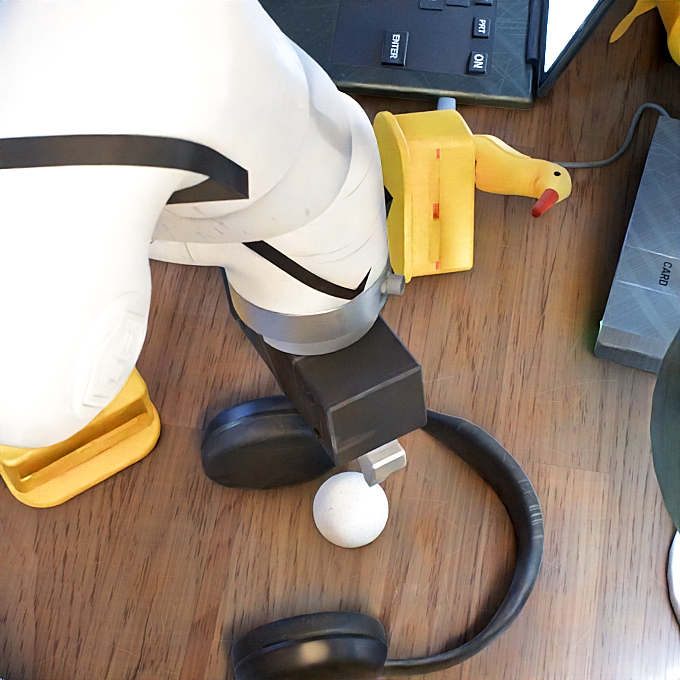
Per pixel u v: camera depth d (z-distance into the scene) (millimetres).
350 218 650
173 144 427
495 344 933
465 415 911
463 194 902
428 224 909
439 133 889
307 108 530
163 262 963
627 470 893
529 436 904
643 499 884
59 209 419
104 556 869
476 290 952
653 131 1009
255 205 538
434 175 891
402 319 942
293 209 562
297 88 516
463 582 861
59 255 420
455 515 880
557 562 866
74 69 420
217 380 923
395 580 862
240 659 785
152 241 634
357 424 709
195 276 958
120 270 437
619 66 1035
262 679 774
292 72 510
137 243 444
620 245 967
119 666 839
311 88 538
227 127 461
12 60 425
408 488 888
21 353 418
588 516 879
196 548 871
